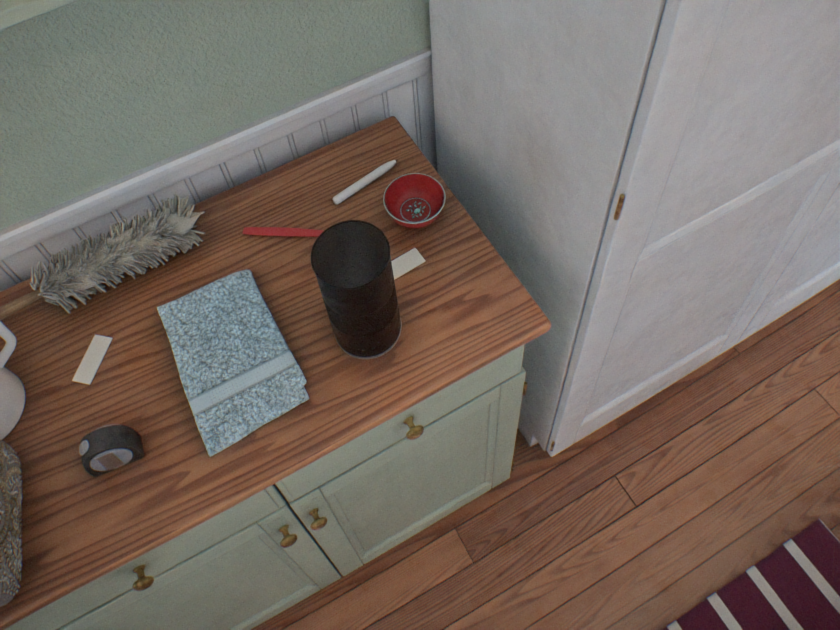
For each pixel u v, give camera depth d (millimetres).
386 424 1024
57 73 958
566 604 1528
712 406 1762
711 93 797
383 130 1276
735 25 721
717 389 1787
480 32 1024
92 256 1069
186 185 1213
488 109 1112
